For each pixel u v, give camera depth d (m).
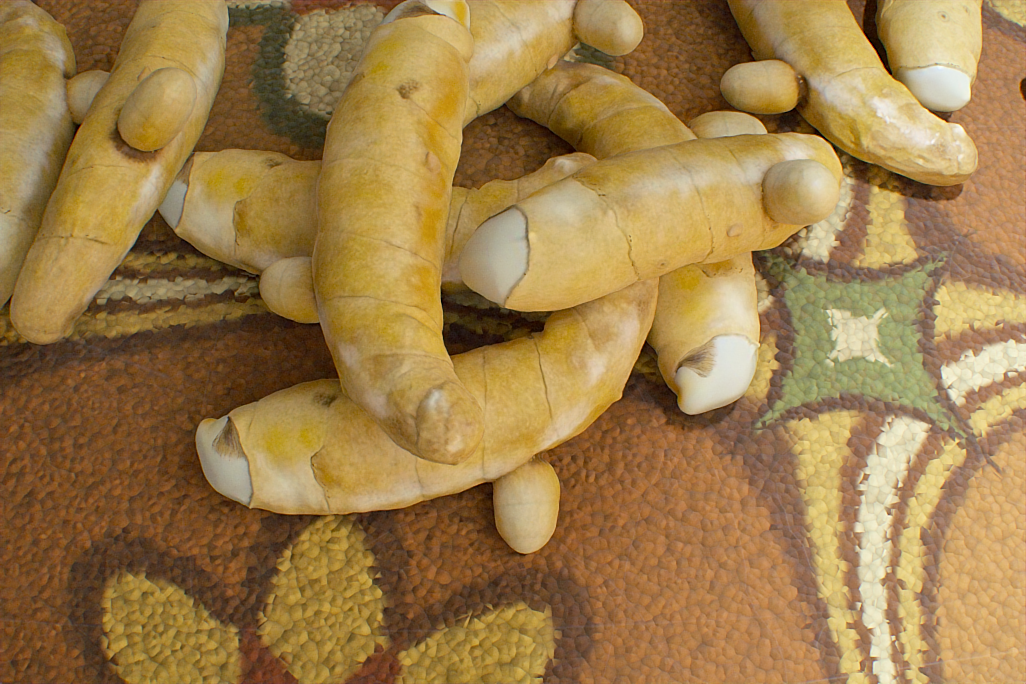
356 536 0.411
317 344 0.441
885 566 0.414
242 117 0.484
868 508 0.423
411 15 0.402
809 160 0.382
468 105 0.436
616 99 0.457
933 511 0.423
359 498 0.393
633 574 0.409
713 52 0.508
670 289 0.422
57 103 0.450
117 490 0.414
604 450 0.428
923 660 0.399
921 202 0.480
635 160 0.387
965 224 0.477
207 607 0.398
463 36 0.405
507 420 0.394
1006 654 0.401
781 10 0.477
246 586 0.401
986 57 0.517
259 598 0.400
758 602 0.407
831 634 0.402
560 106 0.465
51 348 0.436
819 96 0.470
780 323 0.453
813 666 0.397
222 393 0.431
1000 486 0.428
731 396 0.419
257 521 0.412
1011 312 0.460
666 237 0.381
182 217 0.433
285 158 0.436
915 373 0.447
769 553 0.414
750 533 0.417
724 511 0.420
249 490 0.393
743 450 0.431
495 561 0.409
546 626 0.400
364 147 0.383
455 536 0.413
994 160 0.492
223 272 0.453
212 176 0.432
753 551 0.414
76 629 0.391
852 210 0.477
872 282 0.463
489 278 0.378
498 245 0.375
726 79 0.472
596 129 0.455
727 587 0.409
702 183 0.385
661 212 0.379
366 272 0.373
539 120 0.477
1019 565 0.415
